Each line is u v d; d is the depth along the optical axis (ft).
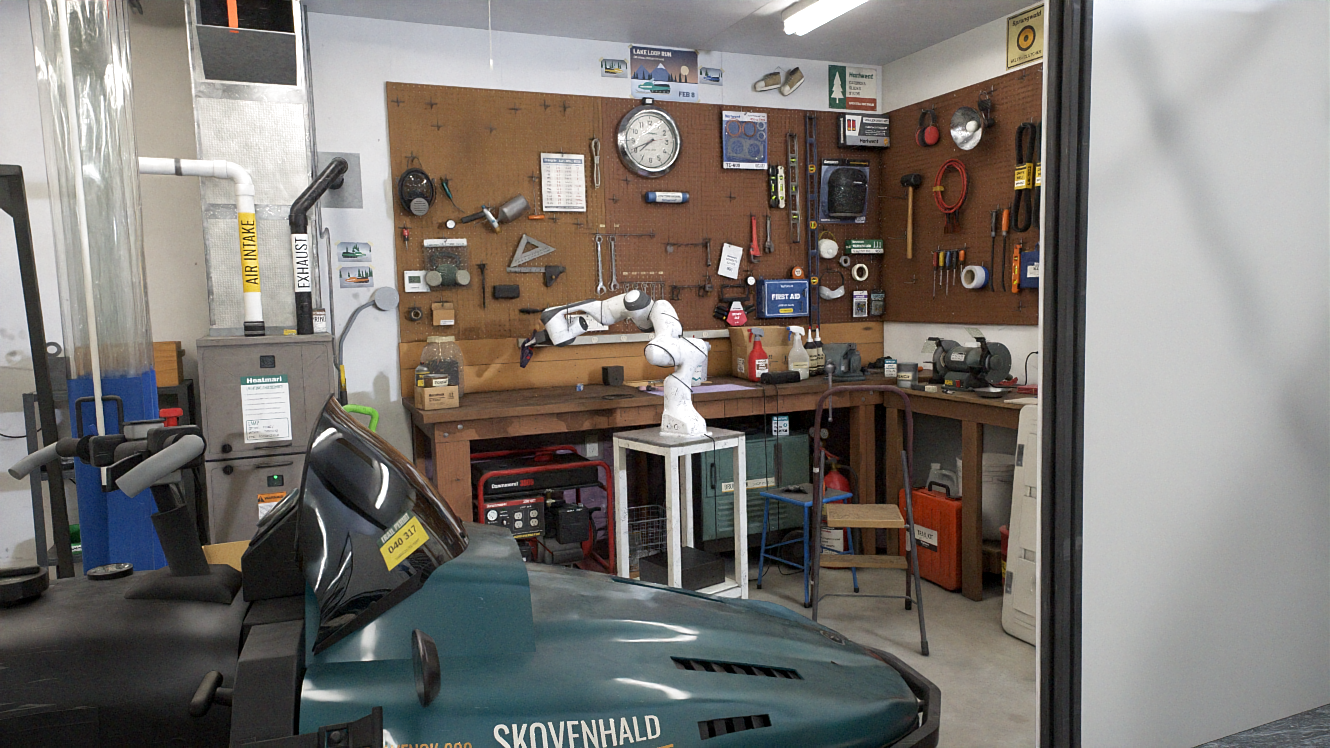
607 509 13.256
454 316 14.177
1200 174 3.382
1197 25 3.313
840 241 16.943
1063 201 3.001
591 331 15.188
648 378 15.584
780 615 6.207
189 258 12.739
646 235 15.370
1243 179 3.482
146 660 4.075
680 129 15.477
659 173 15.231
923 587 13.664
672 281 15.627
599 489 15.400
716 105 15.715
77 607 4.251
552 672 4.223
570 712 4.010
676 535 11.071
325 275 13.458
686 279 15.731
